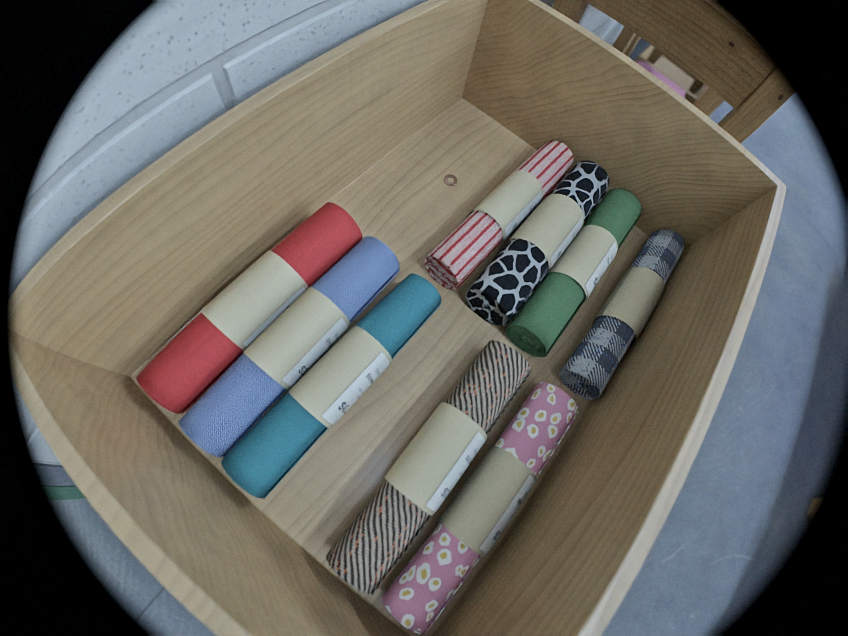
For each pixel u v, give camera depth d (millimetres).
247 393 360
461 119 602
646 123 457
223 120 293
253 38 283
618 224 508
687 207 504
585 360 441
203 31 240
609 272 549
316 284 415
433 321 478
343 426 420
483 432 389
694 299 414
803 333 1343
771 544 1032
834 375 1312
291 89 321
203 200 327
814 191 1712
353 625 293
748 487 1086
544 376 478
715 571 980
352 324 460
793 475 1128
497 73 542
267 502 381
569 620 229
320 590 312
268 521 368
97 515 784
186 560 204
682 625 914
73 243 239
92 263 265
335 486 398
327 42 348
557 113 531
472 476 393
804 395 1245
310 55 343
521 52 492
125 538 189
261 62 305
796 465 1143
